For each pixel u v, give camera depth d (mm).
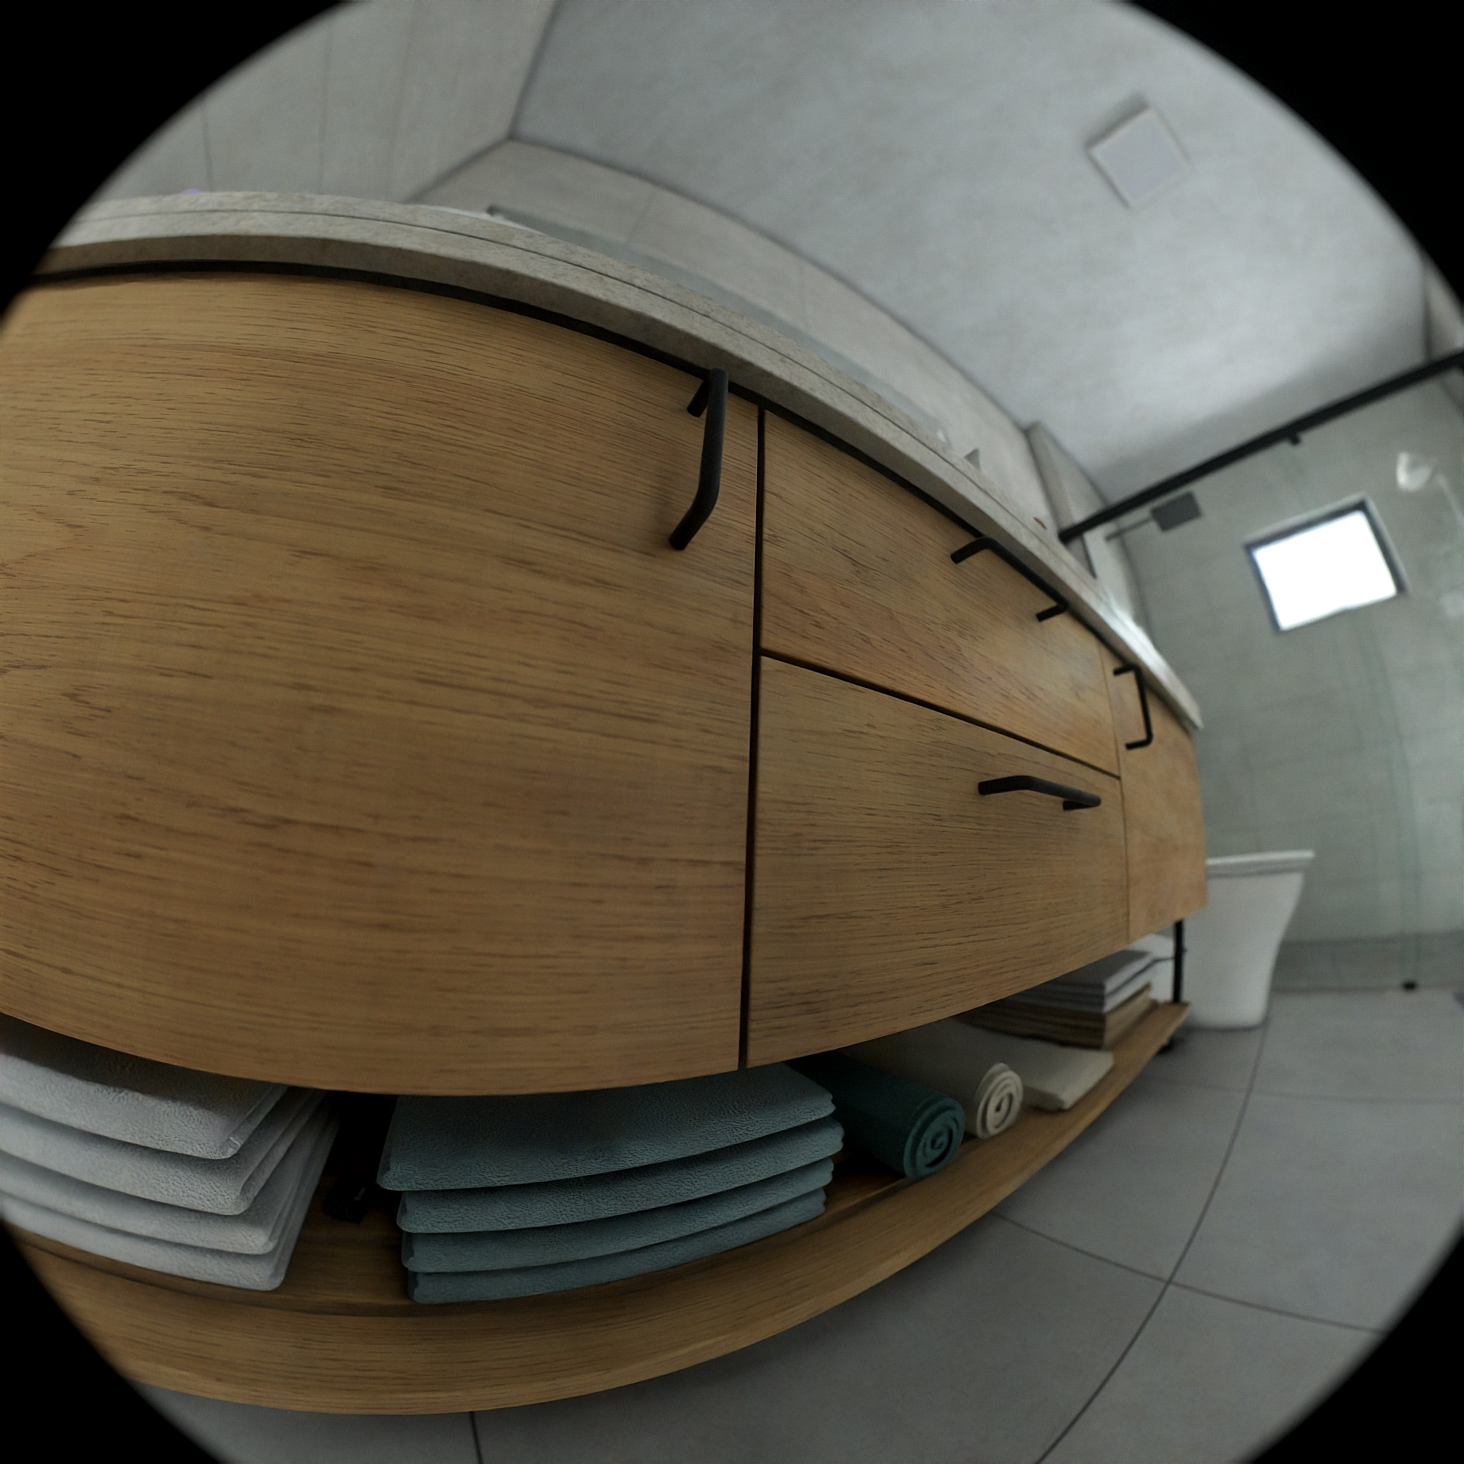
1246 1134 395
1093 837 396
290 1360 78
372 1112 362
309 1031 112
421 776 147
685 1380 217
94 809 81
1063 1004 662
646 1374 151
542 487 185
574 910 166
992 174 828
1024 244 1066
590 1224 224
